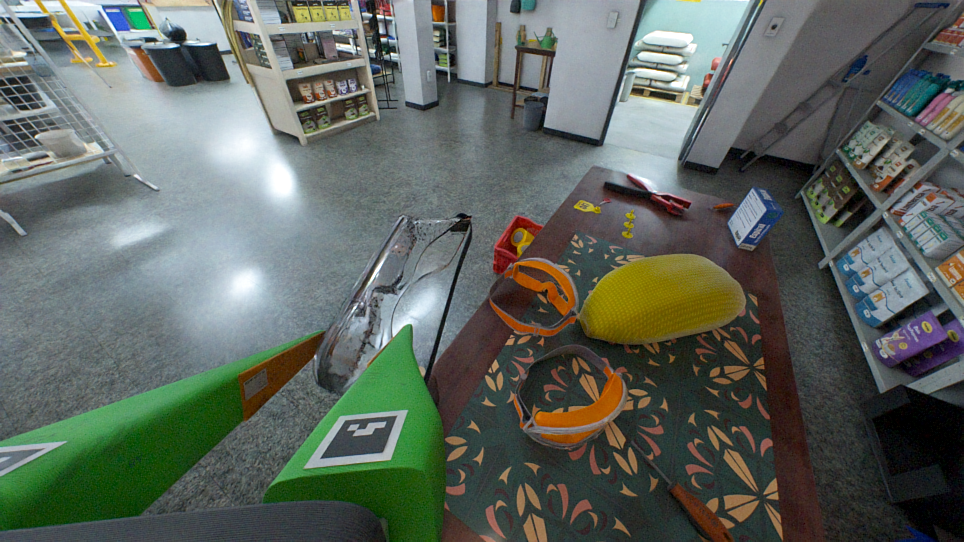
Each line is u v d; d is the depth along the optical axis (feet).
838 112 9.993
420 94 13.897
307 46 11.252
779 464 1.386
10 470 0.220
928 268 4.661
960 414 3.726
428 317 5.503
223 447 3.861
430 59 13.487
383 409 0.271
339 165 9.772
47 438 0.257
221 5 8.787
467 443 1.388
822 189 8.487
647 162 11.060
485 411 1.495
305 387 4.469
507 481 1.288
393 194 8.603
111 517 0.256
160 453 0.298
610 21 9.589
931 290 5.009
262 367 0.441
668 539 1.174
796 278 6.744
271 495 0.198
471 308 5.701
